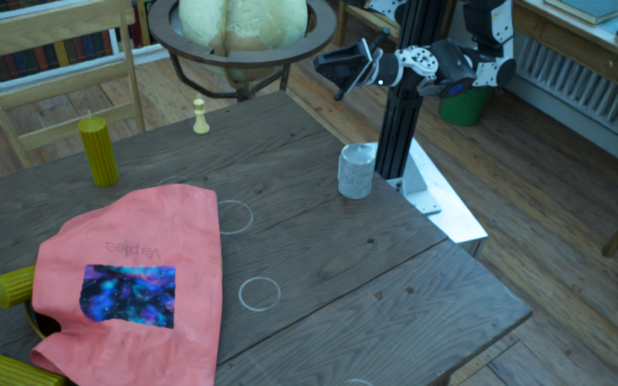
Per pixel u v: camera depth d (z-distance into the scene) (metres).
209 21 1.363
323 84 2.774
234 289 0.906
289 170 1.140
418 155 1.634
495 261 1.964
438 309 0.903
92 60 2.616
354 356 0.829
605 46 1.682
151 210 0.937
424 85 0.928
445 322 0.885
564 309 1.825
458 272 0.965
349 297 0.909
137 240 0.889
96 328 0.778
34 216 0.998
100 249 0.848
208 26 1.369
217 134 1.214
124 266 0.852
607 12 1.766
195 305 0.822
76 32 1.341
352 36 3.178
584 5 1.795
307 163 1.160
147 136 1.193
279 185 1.103
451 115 2.552
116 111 1.502
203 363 0.788
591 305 1.844
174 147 1.171
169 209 0.947
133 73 1.476
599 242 2.067
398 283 0.938
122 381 0.724
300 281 0.927
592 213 2.184
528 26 1.923
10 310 0.849
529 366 1.659
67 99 2.532
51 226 0.983
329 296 0.908
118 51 2.658
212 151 1.169
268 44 1.398
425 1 1.081
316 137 1.230
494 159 2.403
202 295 0.837
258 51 1.367
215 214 0.975
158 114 2.491
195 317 0.813
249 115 1.276
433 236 1.025
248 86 1.657
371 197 1.094
